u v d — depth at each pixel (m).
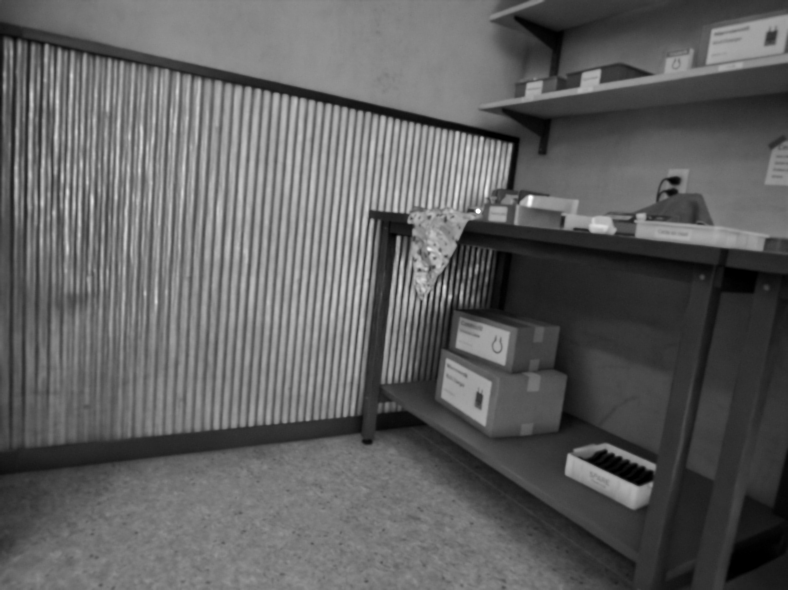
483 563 1.478
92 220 1.640
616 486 1.417
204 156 1.769
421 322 2.330
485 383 1.783
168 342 1.822
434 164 2.217
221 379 1.931
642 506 1.403
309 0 1.865
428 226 1.682
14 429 1.635
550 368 1.901
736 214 1.620
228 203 1.838
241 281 1.910
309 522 1.580
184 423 1.899
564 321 2.172
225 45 1.758
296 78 1.892
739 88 1.509
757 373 0.946
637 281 1.899
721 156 1.660
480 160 2.327
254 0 1.776
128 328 1.752
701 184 1.712
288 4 1.833
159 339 1.807
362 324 2.181
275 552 1.426
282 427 2.077
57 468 1.707
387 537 1.550
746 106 1.599
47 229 1.590
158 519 1.509
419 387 2.195
